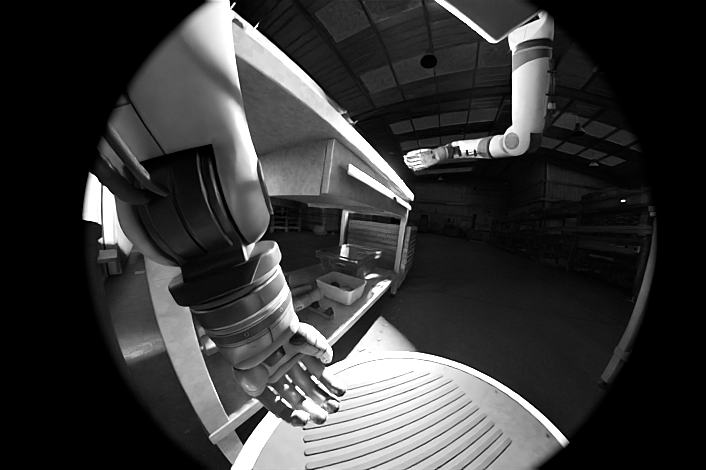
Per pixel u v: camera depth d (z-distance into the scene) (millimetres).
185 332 132
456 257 3256
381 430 172
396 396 233
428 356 335
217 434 141
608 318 752
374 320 866
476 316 962
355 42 3298
